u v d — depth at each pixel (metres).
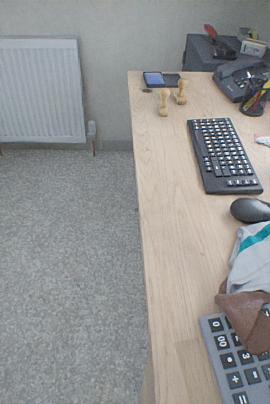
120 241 1.517
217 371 0.423
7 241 1.488
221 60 1.263
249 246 0.567
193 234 0.614
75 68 1.569
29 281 1.340
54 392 1.038
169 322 0.483
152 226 0.624
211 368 0.437
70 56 1.520
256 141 0.857
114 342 1.172
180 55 1.658
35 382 1.057
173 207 0.667
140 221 0.634
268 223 0.617
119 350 1.152
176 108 0.989
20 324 1.203
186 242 0.599
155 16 1.510
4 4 1.423
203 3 1.477
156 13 1.500
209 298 0.516
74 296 1.299
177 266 0.558
